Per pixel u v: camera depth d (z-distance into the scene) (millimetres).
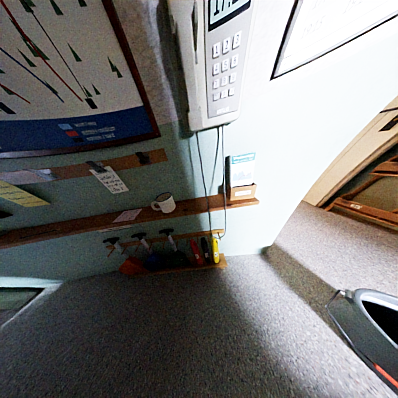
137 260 831
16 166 402
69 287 1105
